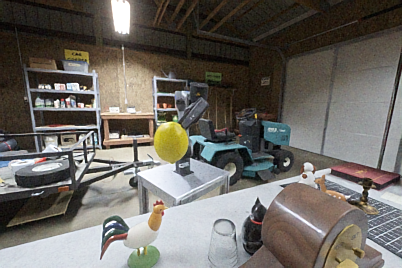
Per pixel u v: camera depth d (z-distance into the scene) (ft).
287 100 15.316
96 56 13.465
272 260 1.109
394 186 2.767
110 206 6.012
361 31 10.525
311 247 0.883
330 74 12.020
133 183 7.346
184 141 1.147
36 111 12.457
